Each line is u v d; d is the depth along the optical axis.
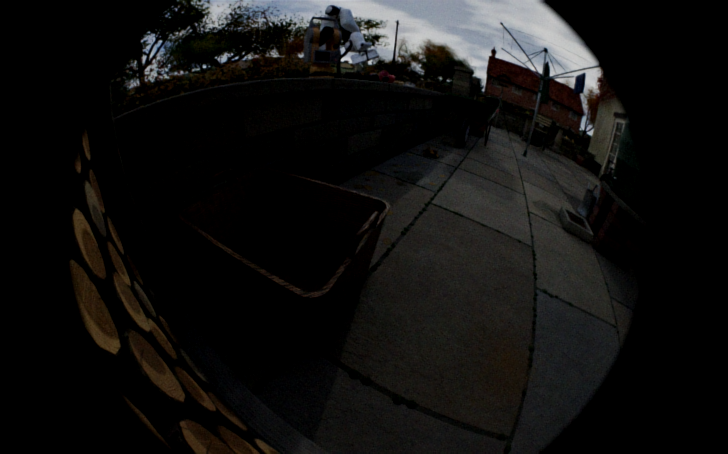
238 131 0.631
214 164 0.607
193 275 0.629
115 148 0.244
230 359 0.439
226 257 0.420
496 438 0.293
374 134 1.367
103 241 0.167
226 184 0.608
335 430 0.343
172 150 0.461
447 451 0.291
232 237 0.668
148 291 0.338
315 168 1.047
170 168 0.478
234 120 0.599
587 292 0.652
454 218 1.049
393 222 0.975
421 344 0.534
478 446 0.287
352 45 1.300
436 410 0.383
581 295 0.642
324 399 0.402
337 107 0.984
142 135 0.360
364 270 0.615
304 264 0.726
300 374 0.446
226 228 0.638
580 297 0.634
